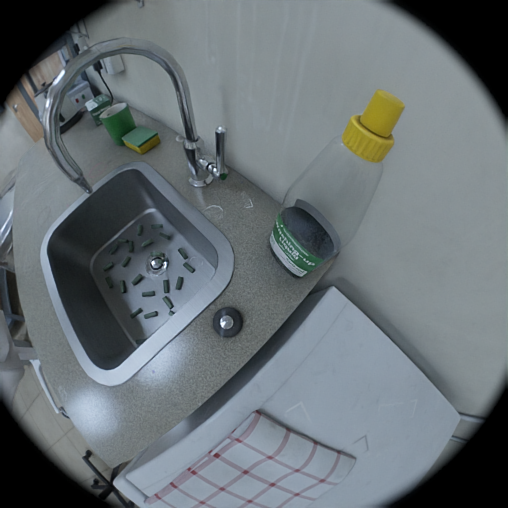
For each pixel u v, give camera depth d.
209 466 0.159
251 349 0.232
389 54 0.069
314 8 0.068
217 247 0.283
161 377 0.208
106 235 0.419
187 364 0.219
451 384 0.222
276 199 0.328
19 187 0.336
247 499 0.133
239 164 0.331
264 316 0.250
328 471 0.145
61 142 0.112
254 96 0.193
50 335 0.204
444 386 0.247
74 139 0.416
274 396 0.216
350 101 0.126
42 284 0.236
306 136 0.192
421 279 0.191
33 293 0.226
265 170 0.292
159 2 0.105
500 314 0.094
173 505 0.111
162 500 0.114
